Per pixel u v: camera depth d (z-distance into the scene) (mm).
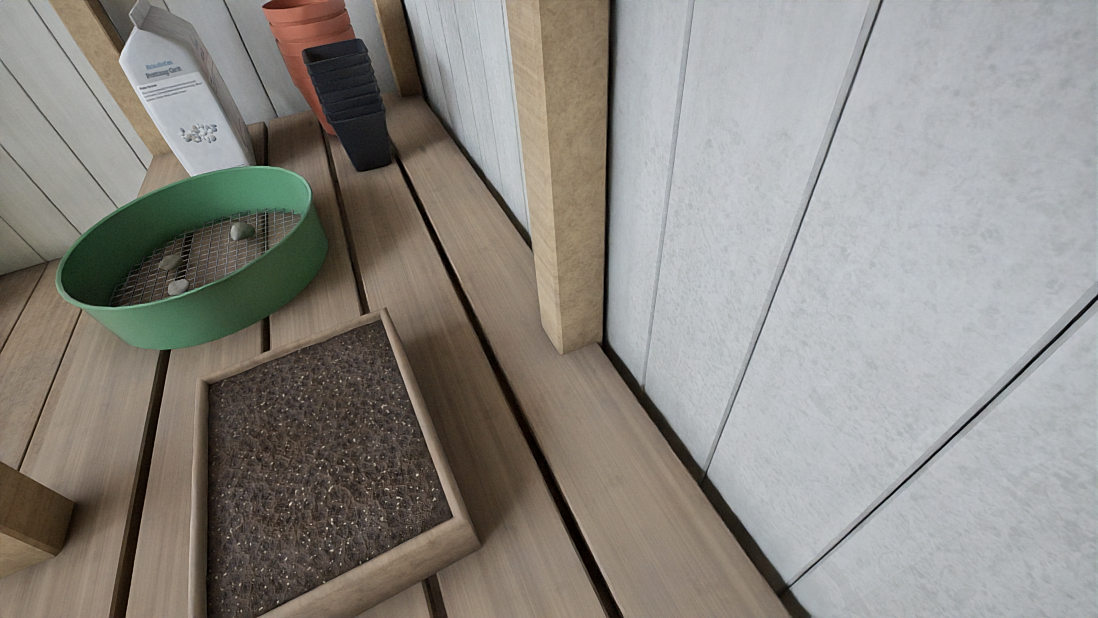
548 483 566
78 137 872
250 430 374
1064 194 121
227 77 916
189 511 377
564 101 298
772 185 216
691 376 350
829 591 279
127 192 964
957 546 187
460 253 600
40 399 707
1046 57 115
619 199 361
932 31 137
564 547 341
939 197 151
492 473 386
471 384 452
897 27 145
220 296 488
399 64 967
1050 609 159
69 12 713
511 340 489
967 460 172
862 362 202
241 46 895
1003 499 163
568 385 444
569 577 327
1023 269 136
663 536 342
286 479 341
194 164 724
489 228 635
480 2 499
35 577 345
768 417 279
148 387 474
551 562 335
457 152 802
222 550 308
